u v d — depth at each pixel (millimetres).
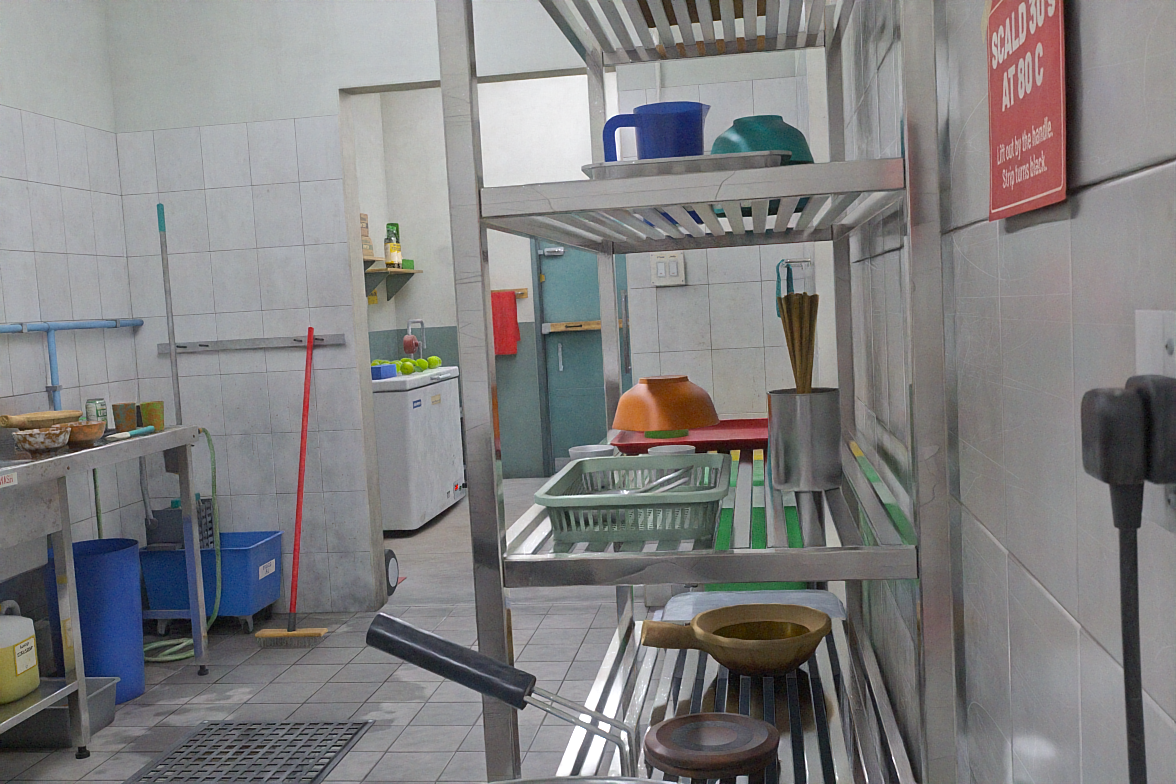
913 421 1079
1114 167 579
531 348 8220
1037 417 766
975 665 1042
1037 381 761
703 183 1089
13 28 4134
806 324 1439
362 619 4697
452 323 8284
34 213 4208
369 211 7878
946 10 1045
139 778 3152
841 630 2088
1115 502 411
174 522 4537
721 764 1470
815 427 1422
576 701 3586
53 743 3426
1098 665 648
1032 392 776
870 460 1667
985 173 901
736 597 2458
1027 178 730
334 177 4658
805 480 1429
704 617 1955
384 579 4916
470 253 1121
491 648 1154
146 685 3990
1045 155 682
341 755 3234
